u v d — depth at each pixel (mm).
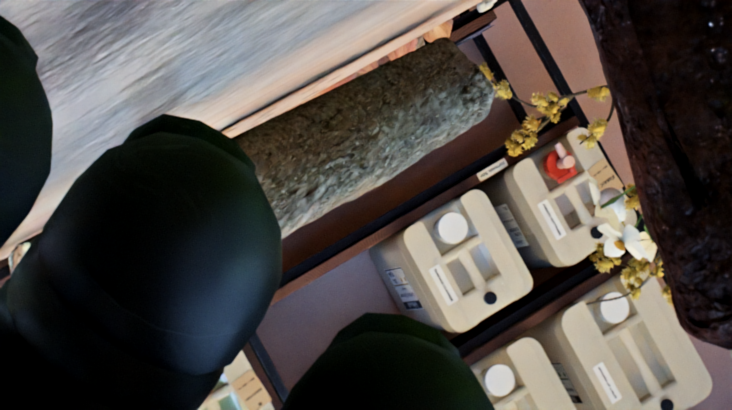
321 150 305
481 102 334
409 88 320
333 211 4924
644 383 4645
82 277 104
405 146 318
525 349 4583
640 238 2514
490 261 4600
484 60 5120
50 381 105
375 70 321
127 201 104
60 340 105
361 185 312
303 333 4839
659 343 4676
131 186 105
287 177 299
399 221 4551
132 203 104
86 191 106
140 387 105
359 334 114
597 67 5205
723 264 276
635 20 281
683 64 279
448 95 326
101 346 104
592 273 4689
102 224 104
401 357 109
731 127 277
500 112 5102
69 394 105
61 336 104
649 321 4680
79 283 104
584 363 4615
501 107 5106
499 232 4858
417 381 107
